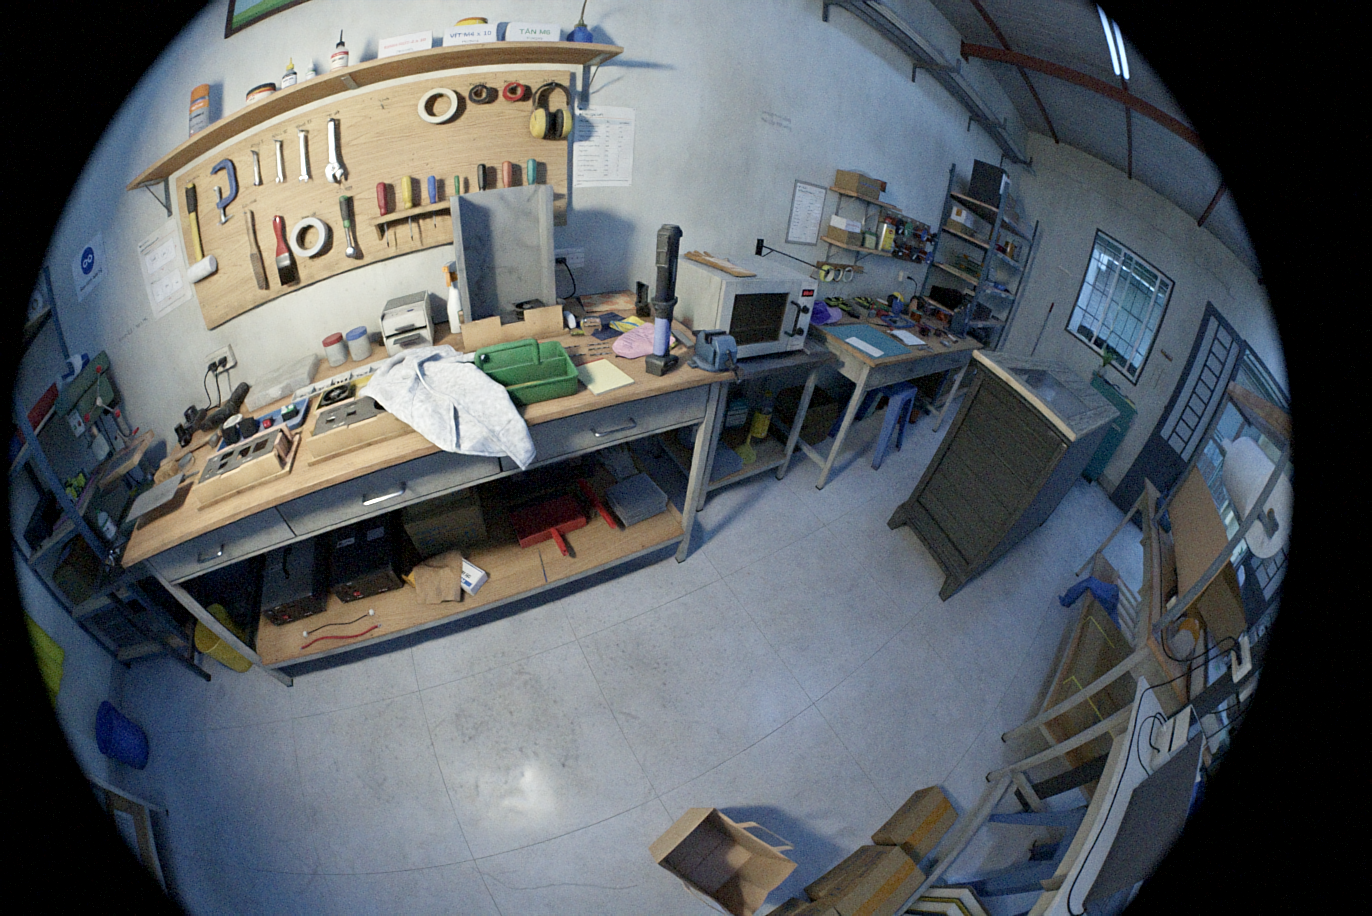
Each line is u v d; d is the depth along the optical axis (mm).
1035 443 960
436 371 786
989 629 1290
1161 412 1401
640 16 699
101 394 329
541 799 875
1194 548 335
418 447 696
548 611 1364
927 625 1339
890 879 503
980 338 2457
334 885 449
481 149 843
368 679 1052
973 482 1266
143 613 613
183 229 408
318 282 850
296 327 885
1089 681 733
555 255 1190
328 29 313
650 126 1024
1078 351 2199
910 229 1716
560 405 817
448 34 472
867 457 2145
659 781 950
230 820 411
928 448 2278
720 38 828
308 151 559
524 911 586
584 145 990
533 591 1228
